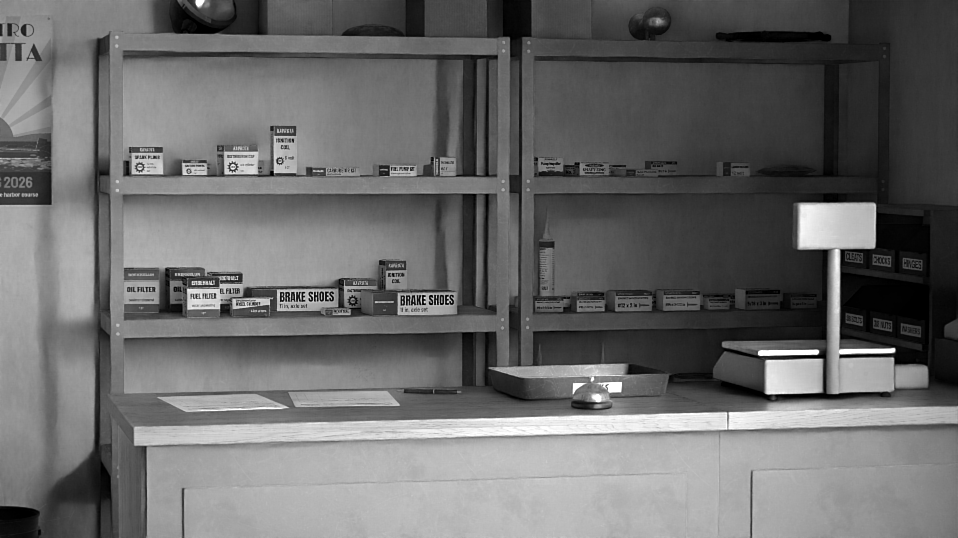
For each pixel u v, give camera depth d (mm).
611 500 4738
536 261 7719
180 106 7415
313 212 7534
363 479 4620
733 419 4744
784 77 7892
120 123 6912
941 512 4913
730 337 7895
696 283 7856
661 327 7348
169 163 7416
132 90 7376
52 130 7321
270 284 7513
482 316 7208
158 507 4526
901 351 7326
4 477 7344
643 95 7778
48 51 7305
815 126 7928
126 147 7381
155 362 7438
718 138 7848
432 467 4652
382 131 7574
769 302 7516
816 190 7448
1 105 7279
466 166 7639
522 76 7196
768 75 7878
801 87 7909
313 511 4593
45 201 7327
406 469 4639
